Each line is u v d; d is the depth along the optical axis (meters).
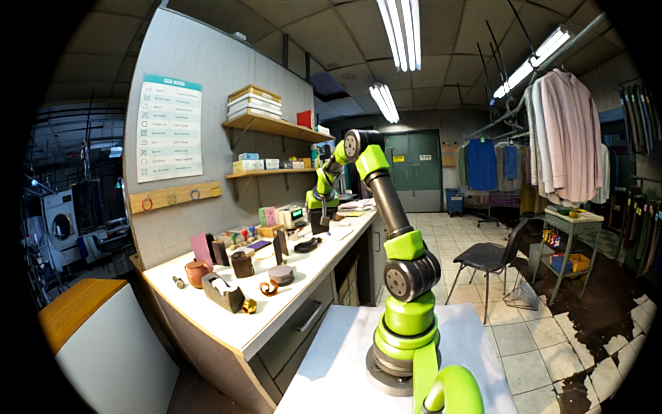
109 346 0.285
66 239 1.200
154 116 0.566
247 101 0.928
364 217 1.300
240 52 0.997
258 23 1.190
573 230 0.833
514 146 2.180
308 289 0.524
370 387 0.317
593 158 0.468
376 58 2.213
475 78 2.426
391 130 5.000
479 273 1.870
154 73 0.493
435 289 1.773
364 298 1.598
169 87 0.600
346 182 3.469
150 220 0.602
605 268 0.874
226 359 0.358
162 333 1.053
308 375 0.359
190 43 0.620
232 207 1.103
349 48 1.882
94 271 1.682
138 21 0.425
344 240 0.884
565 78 0.440
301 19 1.274
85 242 1.601
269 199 1.441
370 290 1.561
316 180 2.132
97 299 0.357
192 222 0.831
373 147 0.346
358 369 0.374
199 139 0.845
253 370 0.319
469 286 1.685
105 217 2.994
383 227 1.939
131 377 0.312
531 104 0.713
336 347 0.455
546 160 0.662
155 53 0.450
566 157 0.583
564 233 2.171
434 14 1.148
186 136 0.764
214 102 0.903
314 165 1.820
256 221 1.304
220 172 1.009
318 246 0.832
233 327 0.336
